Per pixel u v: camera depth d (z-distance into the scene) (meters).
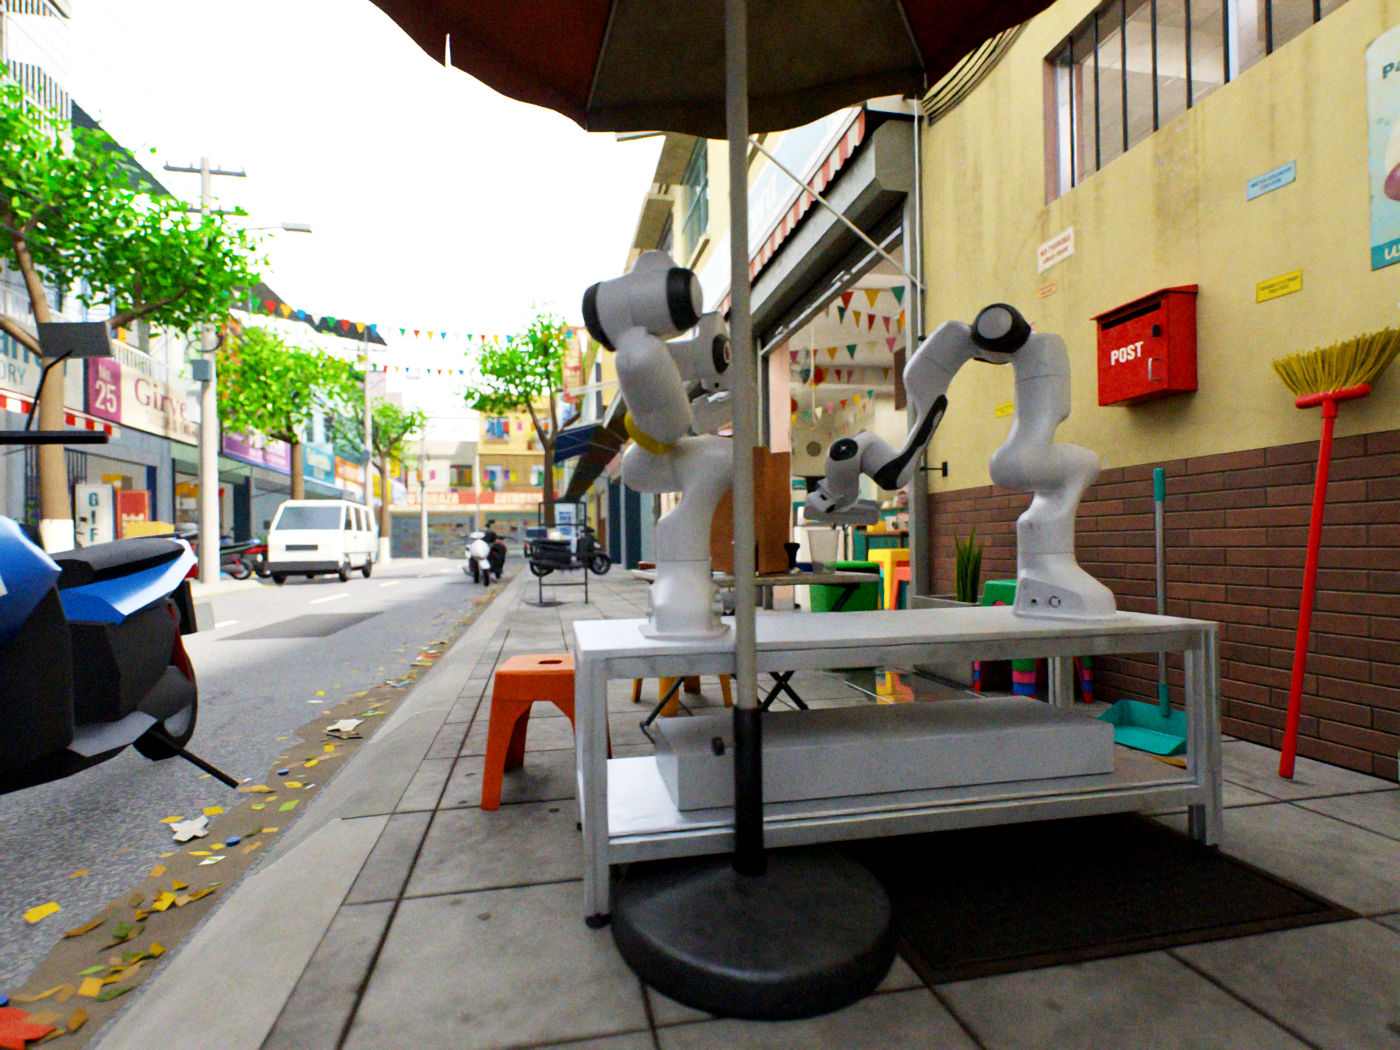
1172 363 2.105
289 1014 0.881
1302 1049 0.796
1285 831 1.379
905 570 4.398
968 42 1.726
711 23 1.764
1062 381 1.400
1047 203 2.755
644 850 1.084
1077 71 2.788
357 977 0.955
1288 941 1.005
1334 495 1.763
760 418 6.115
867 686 2.820
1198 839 1.301
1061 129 2.736
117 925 1.290
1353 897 1.126
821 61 1.862
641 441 1.201
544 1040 0.830
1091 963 0.961
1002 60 2.994
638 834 1.104
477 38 1.708
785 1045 0.814
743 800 1.063
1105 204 2.461
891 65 1.888
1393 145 1.629
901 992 0.908
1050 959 0.972
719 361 1.447
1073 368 2.620
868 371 9.525
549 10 1.713
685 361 1.457
